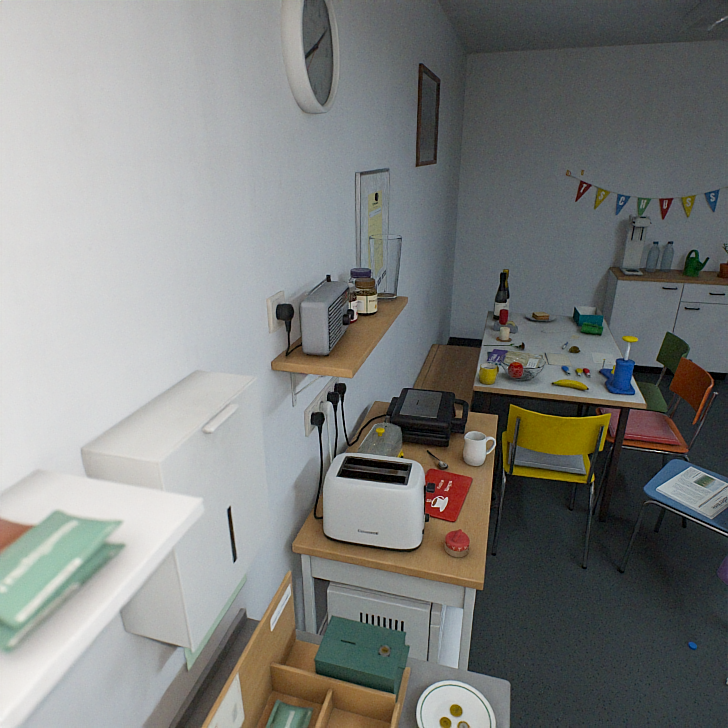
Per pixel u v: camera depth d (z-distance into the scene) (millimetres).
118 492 572
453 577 1282
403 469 1404
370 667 965
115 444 686
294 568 1523
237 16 941
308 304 1189
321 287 1317
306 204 1339
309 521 1475
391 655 988
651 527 2757
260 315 1148
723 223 4388
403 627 1467
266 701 1004
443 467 1717
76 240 642
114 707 799
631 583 2403
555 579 2429
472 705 1000
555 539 2678
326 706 950
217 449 782
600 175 4504
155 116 757
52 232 607
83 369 673
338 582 1518
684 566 2498
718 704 1877
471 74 4488
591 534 2711
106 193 681
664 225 4512
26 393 595
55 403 635
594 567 2497
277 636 1026
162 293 812
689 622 2203
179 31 790
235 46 944
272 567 1359
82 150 637
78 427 674
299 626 1619
